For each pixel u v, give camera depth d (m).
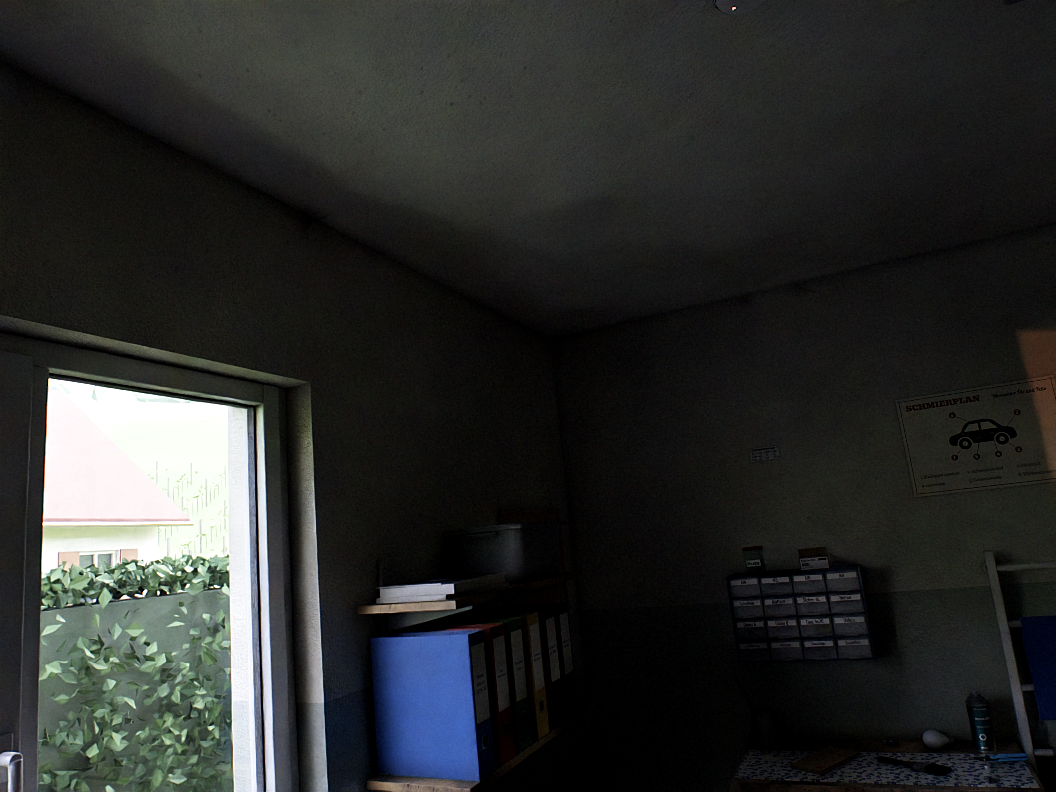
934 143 1.736
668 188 1.845
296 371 1.658
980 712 2.150
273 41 1.174
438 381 2.229
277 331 1.623
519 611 1.977
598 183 1.782
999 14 1.276
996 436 2.347
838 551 2.519
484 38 1.221
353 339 1.876
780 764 2.238
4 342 1.140
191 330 1.402
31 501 1.136
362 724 1.642
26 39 1.103
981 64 1.424
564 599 2.769
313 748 1.540
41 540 1.139
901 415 2.487
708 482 2.762
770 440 2.681
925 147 1.753
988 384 2.383
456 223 1.923
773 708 2.542
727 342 2.807
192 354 1.394
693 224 2.086
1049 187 2.057
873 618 2.439
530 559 1.998
